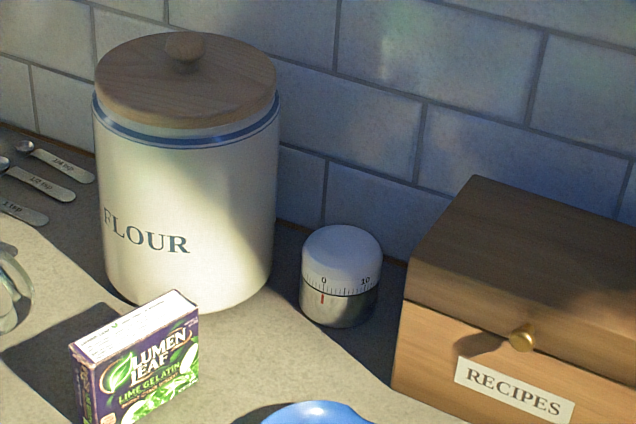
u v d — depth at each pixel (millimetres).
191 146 664
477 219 675
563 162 712
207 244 715
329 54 757
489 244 653
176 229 703
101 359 620
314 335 753
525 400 652
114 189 706
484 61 699
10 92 947
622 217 712
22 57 914
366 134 779
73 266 803
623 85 662
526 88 695
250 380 711
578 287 622
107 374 627
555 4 654
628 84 660
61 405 682
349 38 741
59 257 811
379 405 698
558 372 627
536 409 651
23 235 832
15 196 877
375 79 749
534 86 694
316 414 662
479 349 650
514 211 686
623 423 622
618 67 657
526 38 676
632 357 593
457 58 708
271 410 689
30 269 797
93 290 781
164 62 710
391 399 704
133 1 819
